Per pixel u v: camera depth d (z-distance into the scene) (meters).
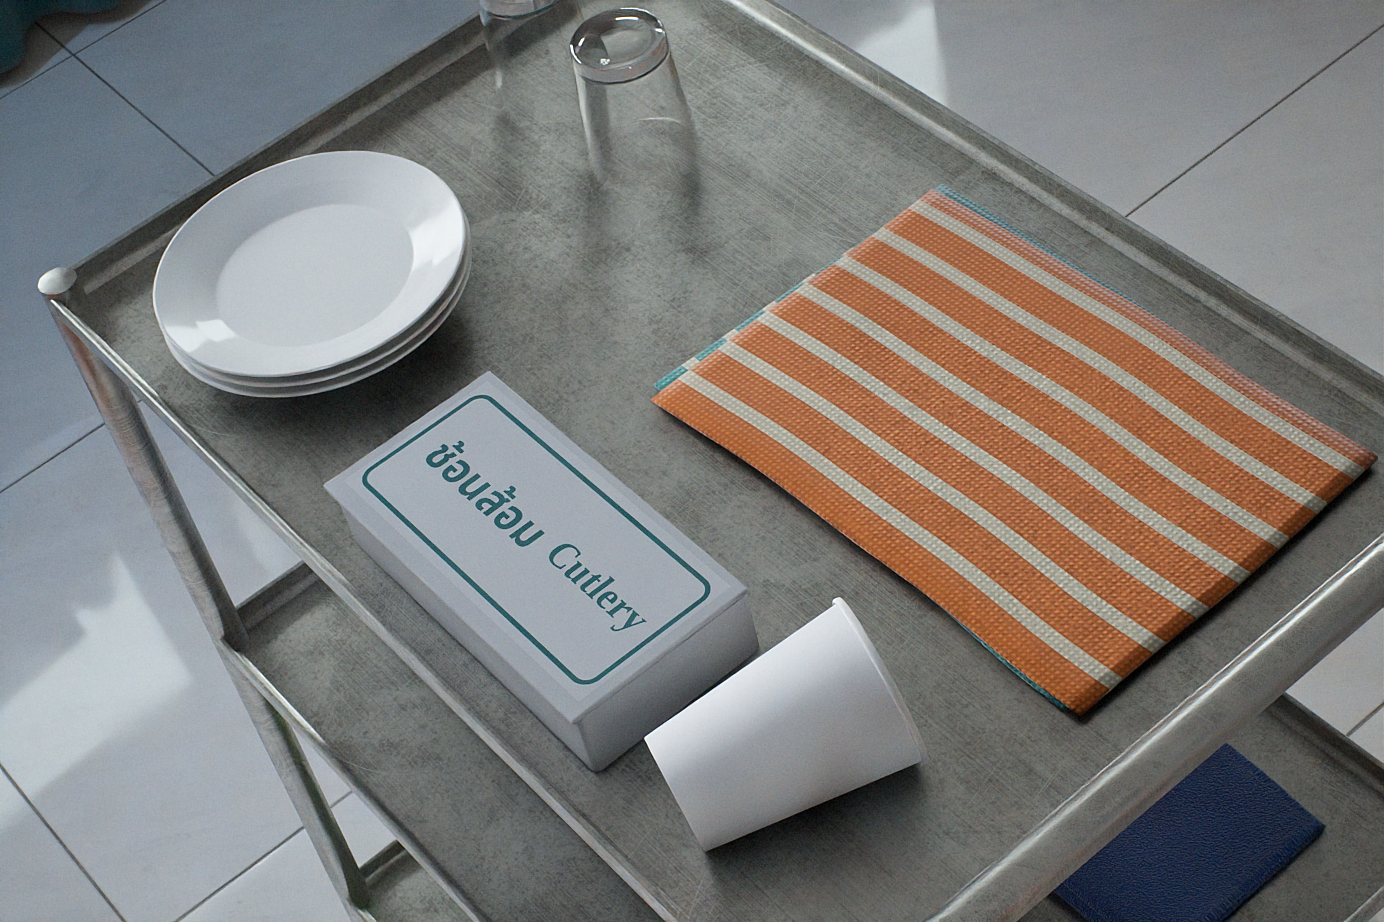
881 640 1.297
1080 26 2.879
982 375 1.401
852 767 1.192
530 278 1.524
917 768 1.240
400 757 1.726
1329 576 1.276
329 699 1.771
